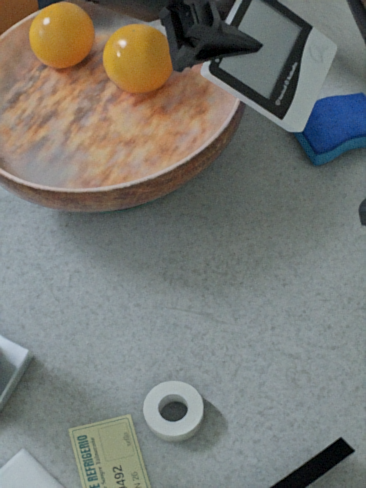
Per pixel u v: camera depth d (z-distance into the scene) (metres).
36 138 0.640
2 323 0.619
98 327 0.612
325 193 0.681
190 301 0.622
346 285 0.622
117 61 0.611
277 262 0.640
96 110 0.656
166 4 0.476
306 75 0.562
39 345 0.605
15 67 0.696
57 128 0.646
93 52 0.705
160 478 0.531
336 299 0.614
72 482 0.531
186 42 0.465
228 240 0.657
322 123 0.699
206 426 0.555
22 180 0.561
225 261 0.644
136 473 0.532
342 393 0.563
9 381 0.569
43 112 0.659
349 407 0.555
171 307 0.620
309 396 0.564
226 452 0.541
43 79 0.687
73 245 0.663
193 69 0.680
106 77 0.681
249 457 0.537
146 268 0.644
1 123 0.655
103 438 0.551
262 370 0.581
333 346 0.588
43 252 0.661
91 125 0.645
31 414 0.567
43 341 0.607
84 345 0.603
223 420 0.557
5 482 0.530
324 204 0.674
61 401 0.573
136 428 0.557
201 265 0.643
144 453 0.544
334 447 0.475
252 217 0.670
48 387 0.581
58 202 0.565
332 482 0.518
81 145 0.631
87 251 0.658
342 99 0.718
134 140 0.630
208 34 0.464
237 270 0.638
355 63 0.850
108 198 0.559
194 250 0.653
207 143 0.572
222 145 0.590
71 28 0.637
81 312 0.622
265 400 0.565
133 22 0.722
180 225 0.669
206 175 0.702
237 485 0.523
